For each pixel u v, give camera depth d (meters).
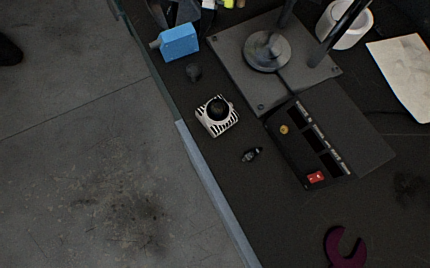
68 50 1.394
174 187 1.130
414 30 0.473
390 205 0.354
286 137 0.344
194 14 0.473
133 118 1.251
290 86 0.406
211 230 1.067
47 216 1.075
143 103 1.283
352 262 0.319
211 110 0.342
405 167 0.374
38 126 1.225
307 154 0.320
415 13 0.470
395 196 0.358
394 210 0.351
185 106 0.404
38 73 1.336
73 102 1.277
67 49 1.397
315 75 0.415
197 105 0.406
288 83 0.408
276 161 0.374
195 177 1.149
